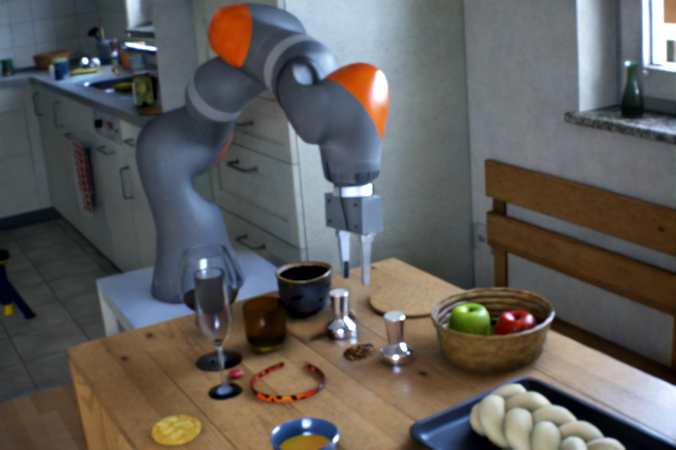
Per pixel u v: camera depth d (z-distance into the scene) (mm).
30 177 5255
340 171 1526
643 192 2054
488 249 2621
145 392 1535
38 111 5178
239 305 1889
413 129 2489
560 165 2289
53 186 5220
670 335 2070
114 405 1495
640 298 2087
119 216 3942
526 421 1233
